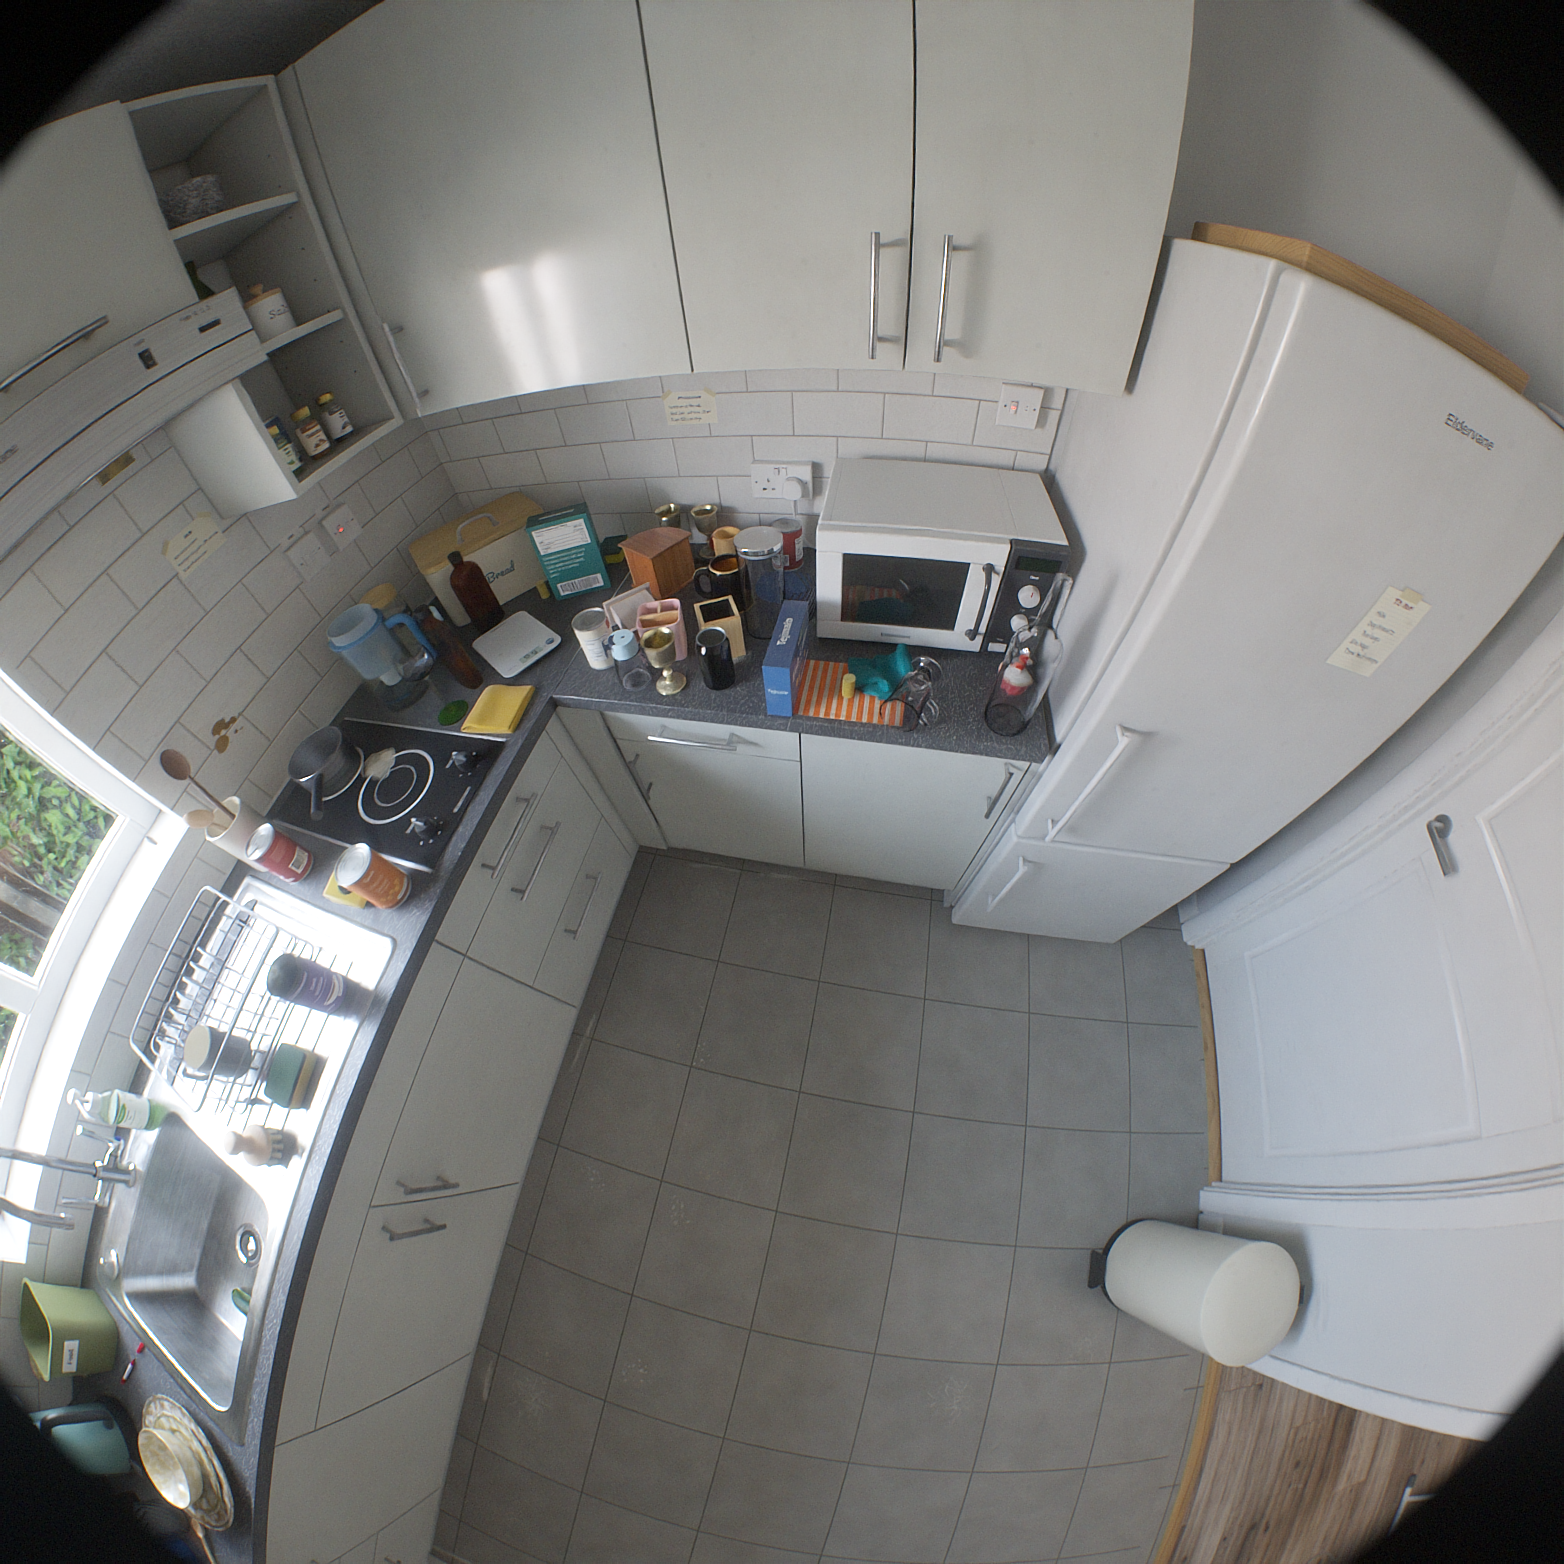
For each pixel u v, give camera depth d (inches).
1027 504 34.20
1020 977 57.60
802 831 54.37
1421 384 9.13
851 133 15.80
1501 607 13.01
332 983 25.95
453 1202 33.32
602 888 57.41
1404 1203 17.09
